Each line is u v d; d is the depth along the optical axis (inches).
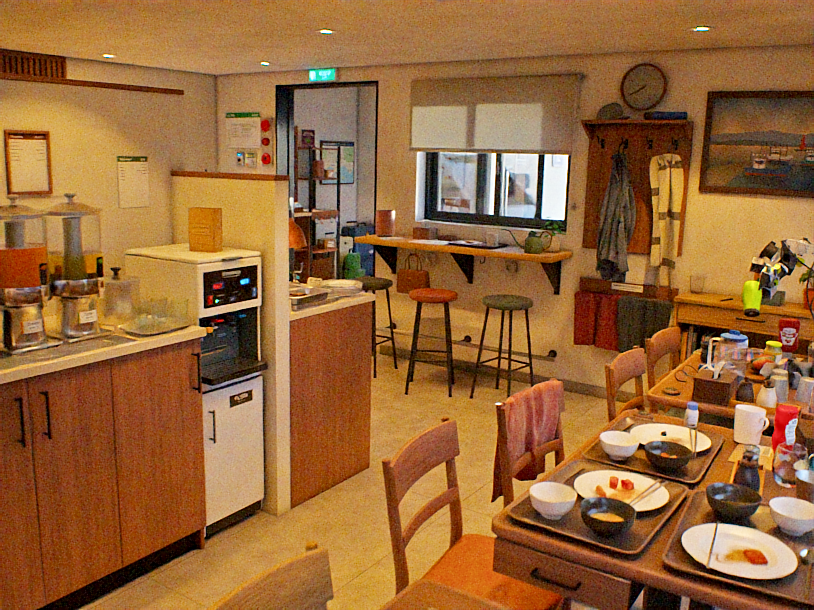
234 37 171.87
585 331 191.84
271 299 121.29
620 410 114.65
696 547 61.78
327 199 360.42
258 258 119.67
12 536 89.29
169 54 204.20
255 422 123.88
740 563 60.21
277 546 118.41
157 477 106.66
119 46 189.60
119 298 108.66
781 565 59.08
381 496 136.88
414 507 132.88
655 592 67.98
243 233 122.66
